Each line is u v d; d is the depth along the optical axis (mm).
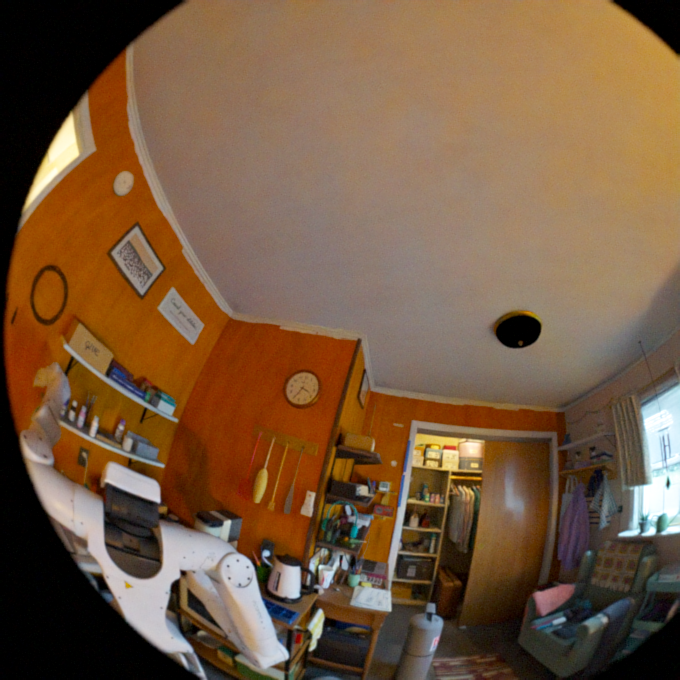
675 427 700
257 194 782
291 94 448
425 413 2174
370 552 1422
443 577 1523
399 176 694
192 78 269
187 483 879
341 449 1177
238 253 1080
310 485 1009
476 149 568
